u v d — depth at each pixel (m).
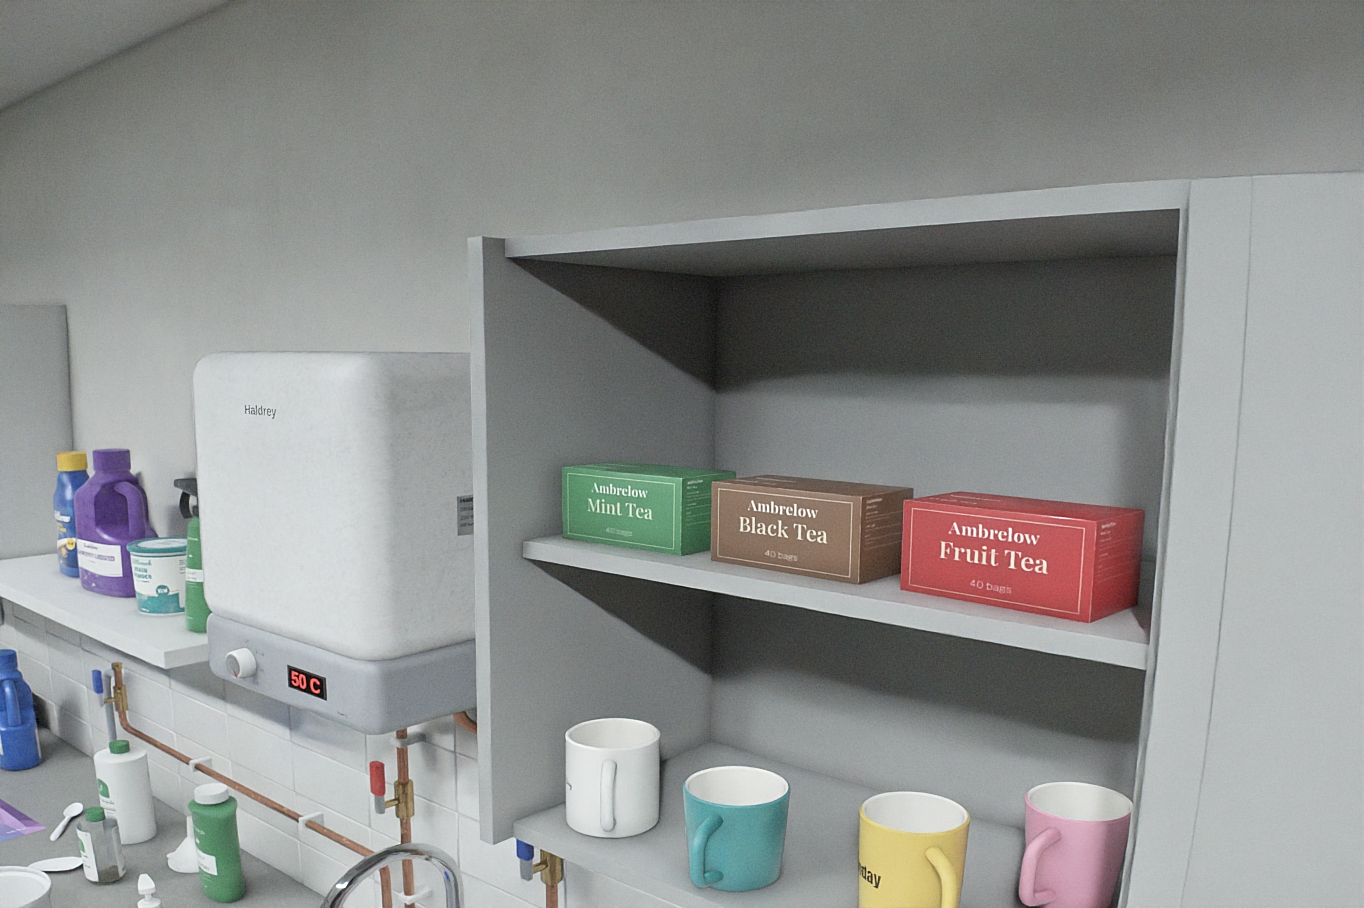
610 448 1.000
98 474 1.770
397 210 1.416
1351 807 0.511
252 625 1.199
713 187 1.091
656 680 1.084
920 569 0.729
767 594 0.770
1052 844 0.780
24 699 2.217
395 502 1.056
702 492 0.872
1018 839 0.925
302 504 1.095
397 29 1.378
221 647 1.246
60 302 2.140
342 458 1.043
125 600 1.746
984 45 0.897
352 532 1.051
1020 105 0.885
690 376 1.073
